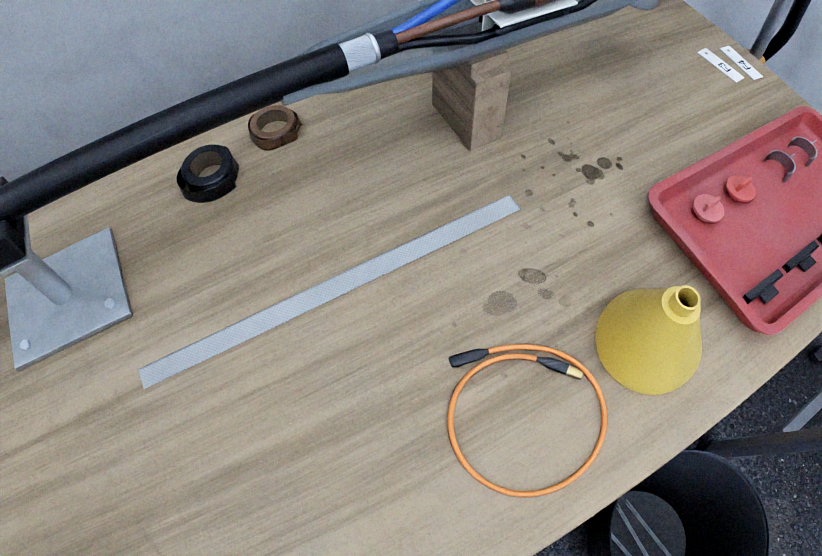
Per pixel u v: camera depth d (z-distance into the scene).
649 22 0.753
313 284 0.526
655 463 0.428
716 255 0.531
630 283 0.521
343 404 0.463
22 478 0.419
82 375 0.475
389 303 0.514
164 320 0.506
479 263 0.536
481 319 0.504
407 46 0.490
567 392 0.465
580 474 0.423
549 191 0.582
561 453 0.437
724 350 0.480
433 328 0.500
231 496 0.420
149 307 0.514
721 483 0.876
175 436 0.446
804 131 0.629
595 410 0.455
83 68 0.764
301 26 0.923
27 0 0.636
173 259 0.543
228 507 0.415
